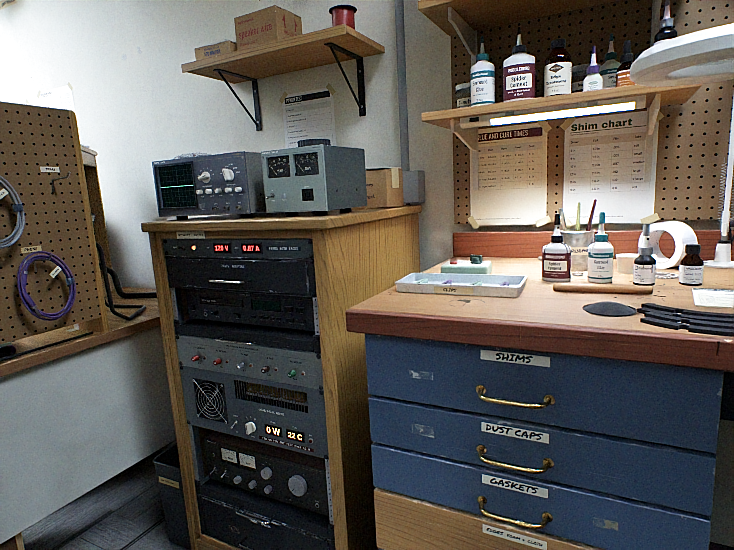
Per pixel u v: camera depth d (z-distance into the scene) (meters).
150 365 1.574
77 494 1.370
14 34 2.349
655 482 0.705
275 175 1.107
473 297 0.916
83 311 1.350
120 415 1.483
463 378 0.818
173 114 1.951
